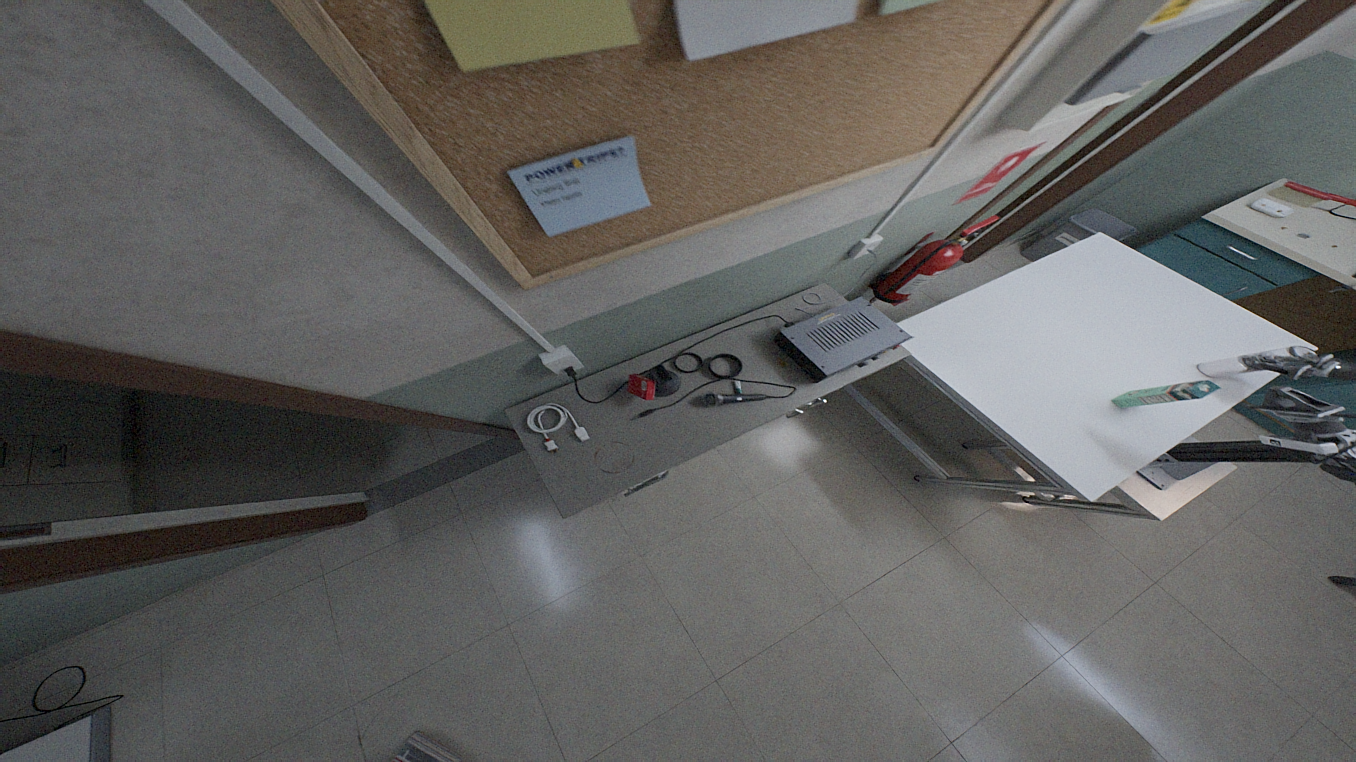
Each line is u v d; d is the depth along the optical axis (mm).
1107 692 1281
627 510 1573
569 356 816
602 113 353
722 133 441
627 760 1198
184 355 413
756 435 1737
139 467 1663
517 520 1554
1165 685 1290
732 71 371
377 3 225
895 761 1197
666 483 1629
